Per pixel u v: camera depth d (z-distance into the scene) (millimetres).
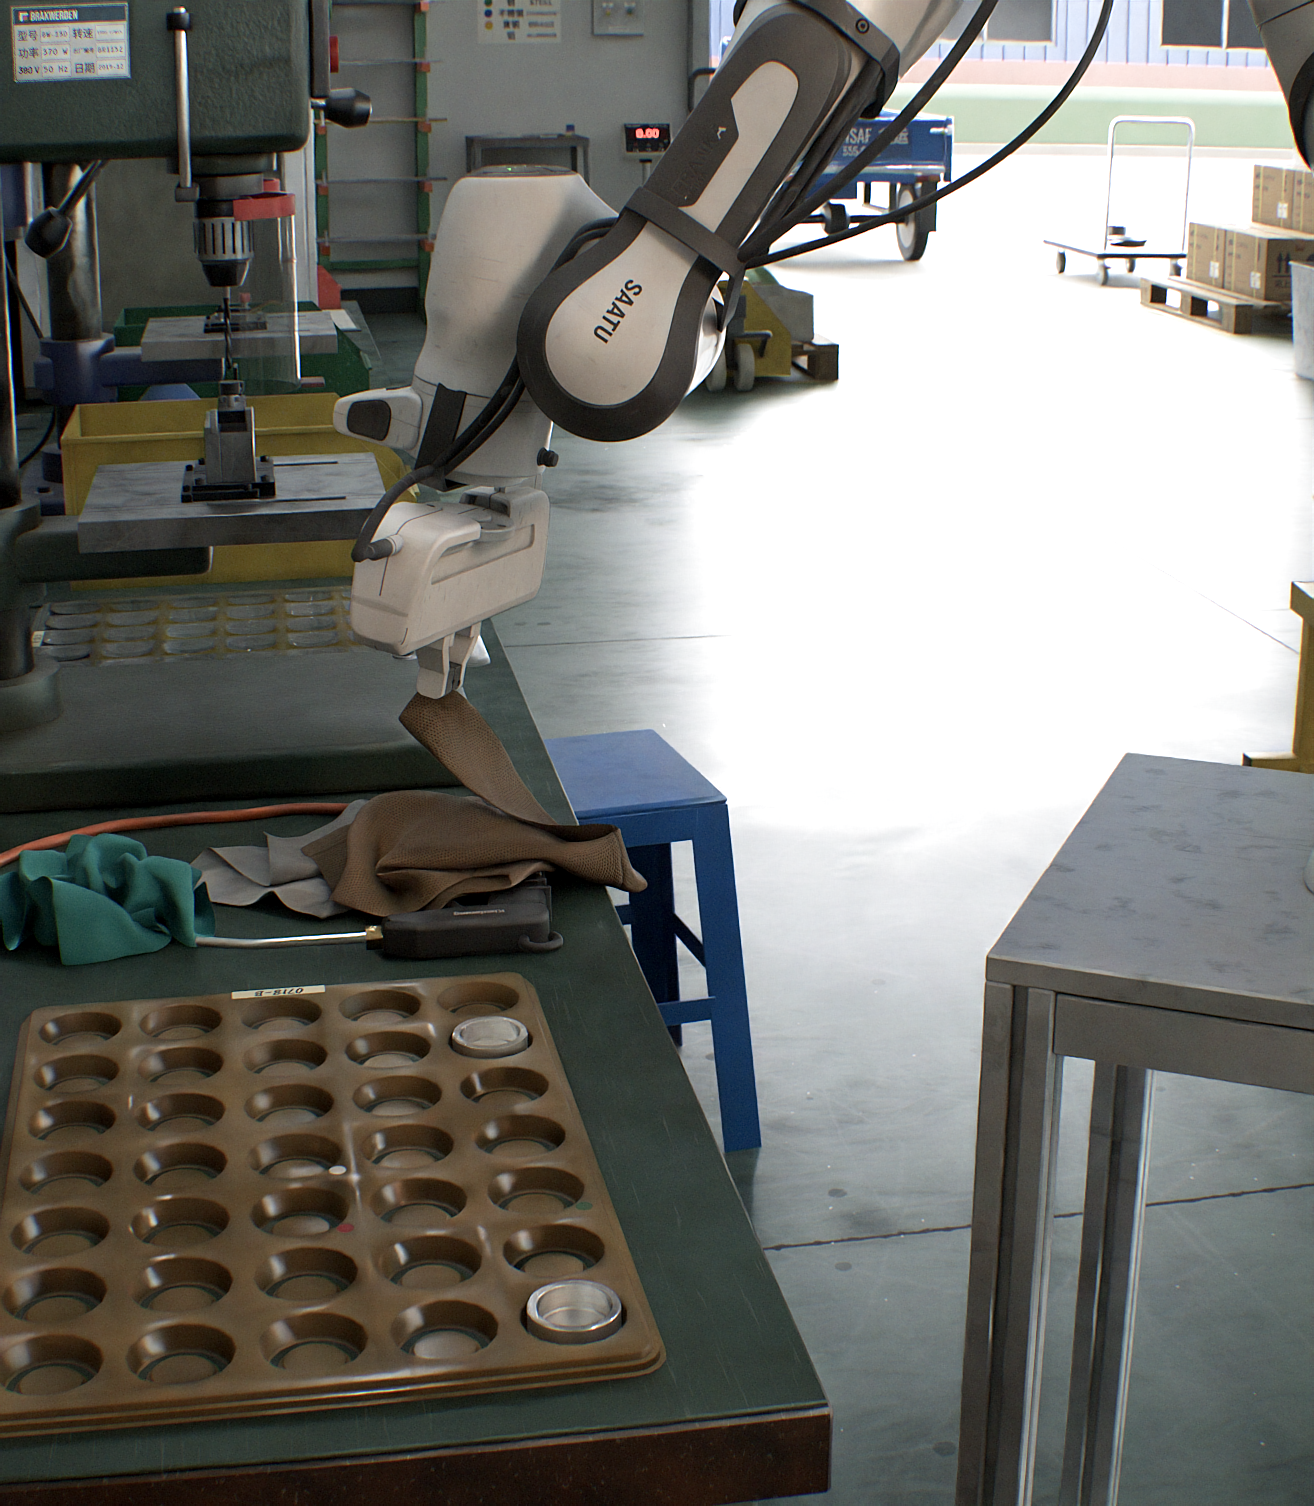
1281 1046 1173
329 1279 972
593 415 1210
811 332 8942
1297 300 9137
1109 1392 1669
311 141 3246
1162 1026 1196
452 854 1369
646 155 10837
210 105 1499
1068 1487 1707
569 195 1280
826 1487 897
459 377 1297
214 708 1671
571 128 10727
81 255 2462
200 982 1279
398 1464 854
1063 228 16228
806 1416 884
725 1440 880
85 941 1295
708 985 2730
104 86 1480
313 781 1586
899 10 1190
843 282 12427
